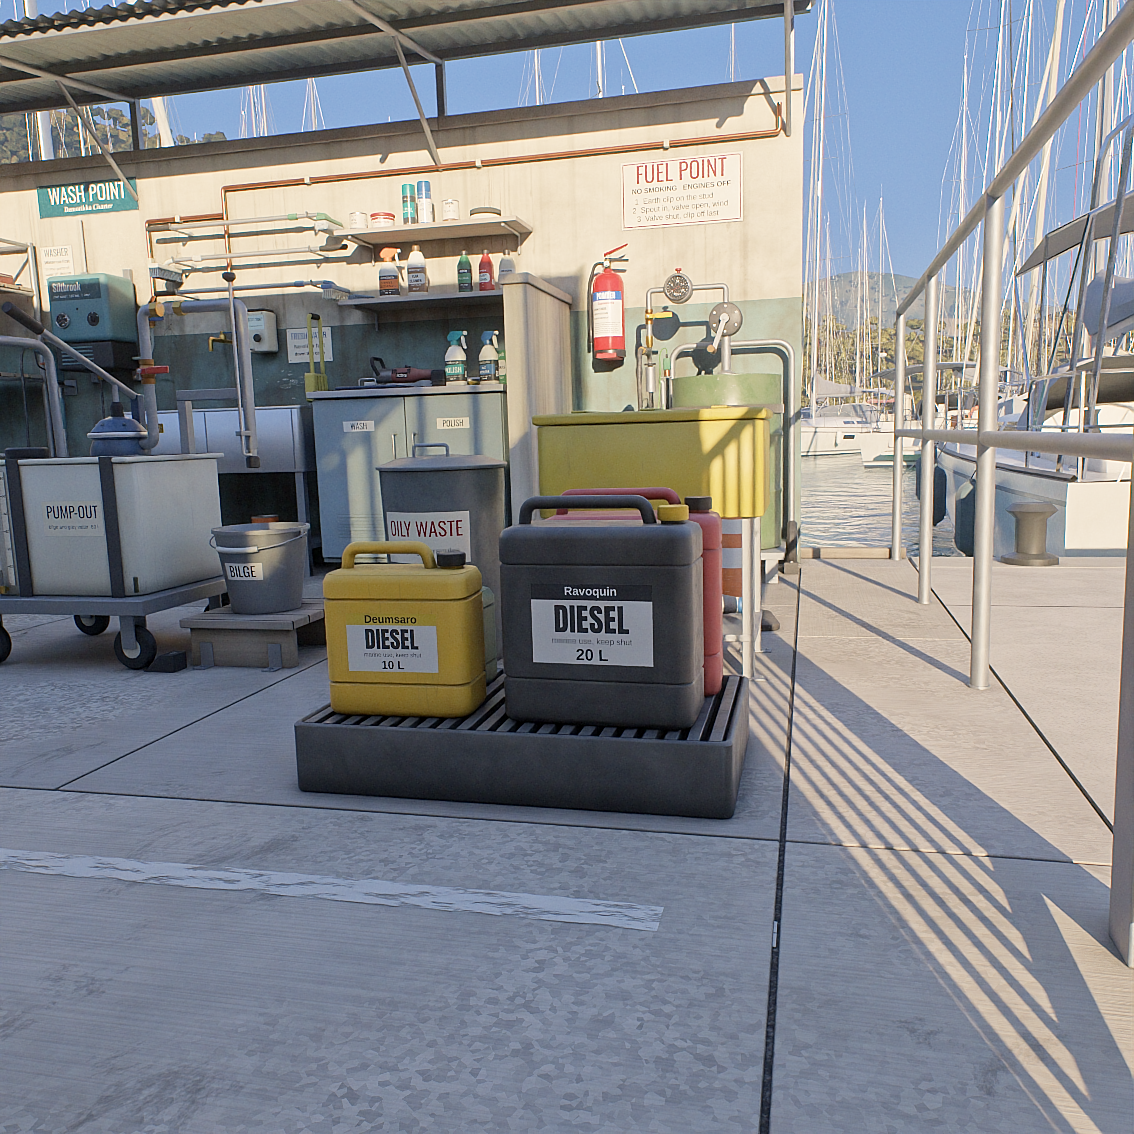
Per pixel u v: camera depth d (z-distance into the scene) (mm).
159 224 5073
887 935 1218
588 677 1666
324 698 2414
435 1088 958
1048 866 1394
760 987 1113
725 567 3115
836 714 2152
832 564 4478
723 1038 1022
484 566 2673
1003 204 2171
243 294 5016
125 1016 1097
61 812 1715
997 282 2191
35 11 14259
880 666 2566
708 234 4419
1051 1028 1026
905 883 1354
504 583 1688
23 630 3450
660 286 4504
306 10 4021
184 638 3218
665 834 1539
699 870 1411
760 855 1454
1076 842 1470
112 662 2893
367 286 4848
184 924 1301
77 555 2767
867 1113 907
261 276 4978
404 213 4553
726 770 1577
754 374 3923
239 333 2802
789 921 1259
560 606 1661
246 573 2795
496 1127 902
